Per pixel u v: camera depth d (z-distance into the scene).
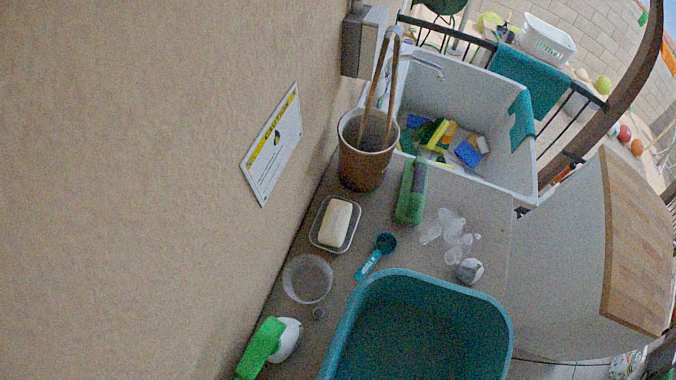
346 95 0.632
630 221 0.539
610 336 0.507
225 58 0.189
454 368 0.438
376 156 0.495
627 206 0.566
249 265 0.381
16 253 0.066
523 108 0.851
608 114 0.856
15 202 0.065
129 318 0.160
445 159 1.126
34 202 0.077
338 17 0.391
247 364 0.274
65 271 0.101
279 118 0.315
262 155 0.305
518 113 0.892
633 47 1.565
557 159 1.309
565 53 1.555
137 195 0.149
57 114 0.081
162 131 0.155
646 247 0.485
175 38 0.136
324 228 0.550
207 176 0.221
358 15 0.417
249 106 0.249
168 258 0.197
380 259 0.558
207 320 0.292
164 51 0.132
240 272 0.355
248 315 0.442
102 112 0.107
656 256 0.458
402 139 1.054
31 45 0.052
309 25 0.306
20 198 0.068
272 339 0.291
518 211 1.553
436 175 0.656
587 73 2.420
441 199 0.624
